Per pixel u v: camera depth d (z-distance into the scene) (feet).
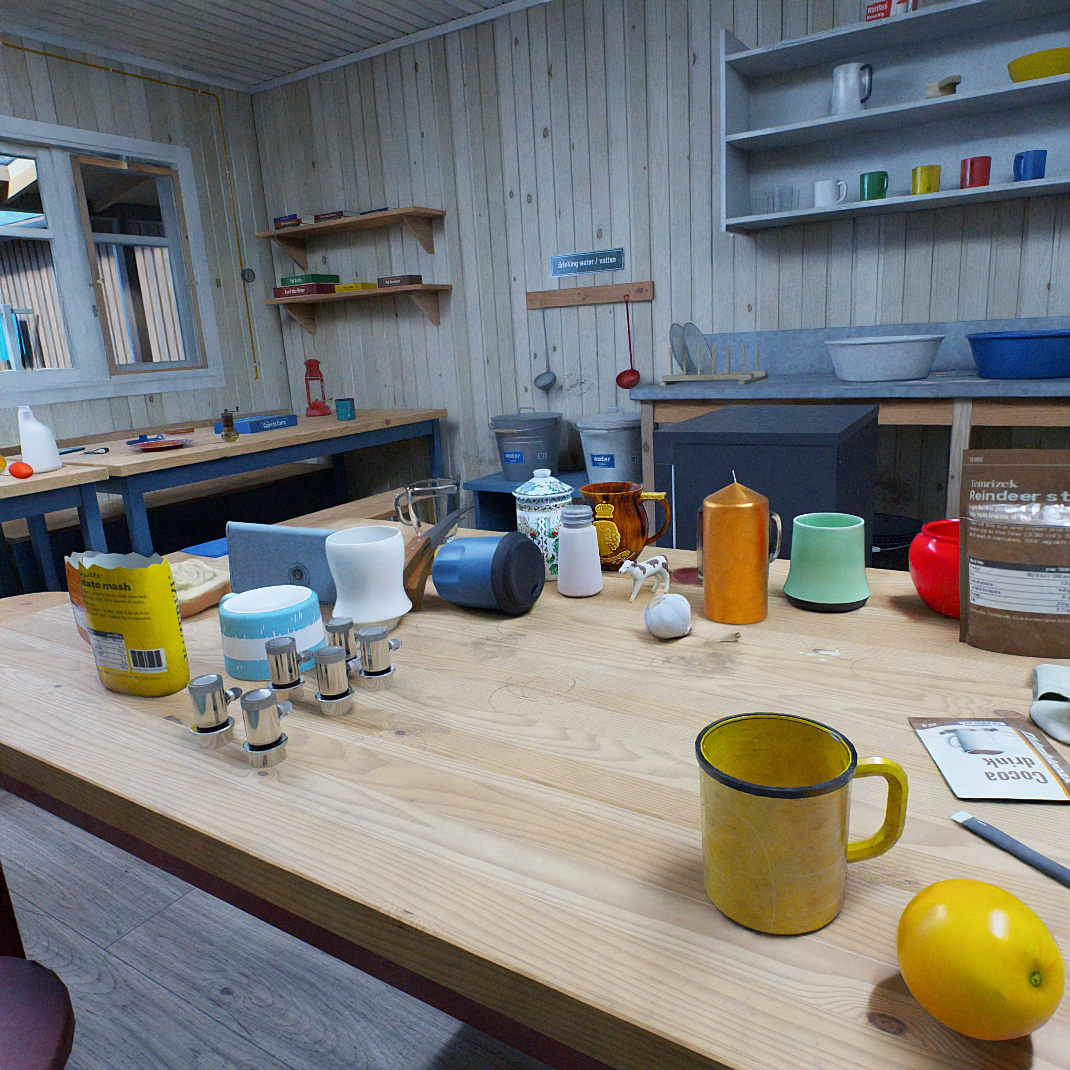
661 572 3.190
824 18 8.703
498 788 1.902
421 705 2.359
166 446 9.027
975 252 8.480
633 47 9.855
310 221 12.873
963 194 7.694
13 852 5.873
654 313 10.549
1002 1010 1.075
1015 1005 1.070
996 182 8.212
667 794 1.837
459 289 12.059
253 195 13.533
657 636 2.722
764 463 5.656
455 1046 4.049
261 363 13.950
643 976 1.325
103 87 11.309
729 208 8.996
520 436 10.782
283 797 1.917
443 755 2.076
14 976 2.686
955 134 8.299
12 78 10.335
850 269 9.159
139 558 2.584
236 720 2.331
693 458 5.908
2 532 9.236
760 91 9.184
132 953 4.809
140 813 1.938
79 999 4.483
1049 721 1.985
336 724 2.280
